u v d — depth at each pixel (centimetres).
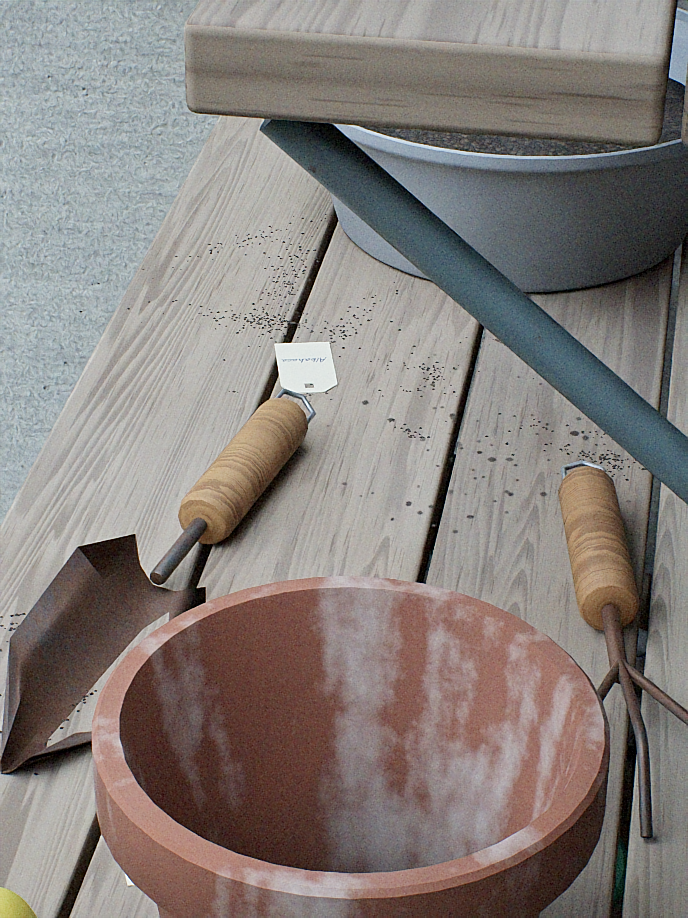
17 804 94.4
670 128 138.0
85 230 174.6
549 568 109.4
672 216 133.6
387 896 69.5
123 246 174.8
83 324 178.8
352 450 118.5
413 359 126.8
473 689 82.7
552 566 109.6
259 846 85.3
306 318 130.7
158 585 106.7
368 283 134.5
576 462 114.7
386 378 124.9
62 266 176.5
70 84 168.7
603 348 128.1
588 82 49.3
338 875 70.0
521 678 80.9
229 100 50.8
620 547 106.4
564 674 78.8
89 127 170.2
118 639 104.0
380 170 52.7
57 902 89.5
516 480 116.0
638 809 94.5
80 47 167.1
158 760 80.0
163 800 80.2
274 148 150.9
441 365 126.2
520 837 71.6
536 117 49.8
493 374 125.4
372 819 86.0
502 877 70.7
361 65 49.9
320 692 84.3
